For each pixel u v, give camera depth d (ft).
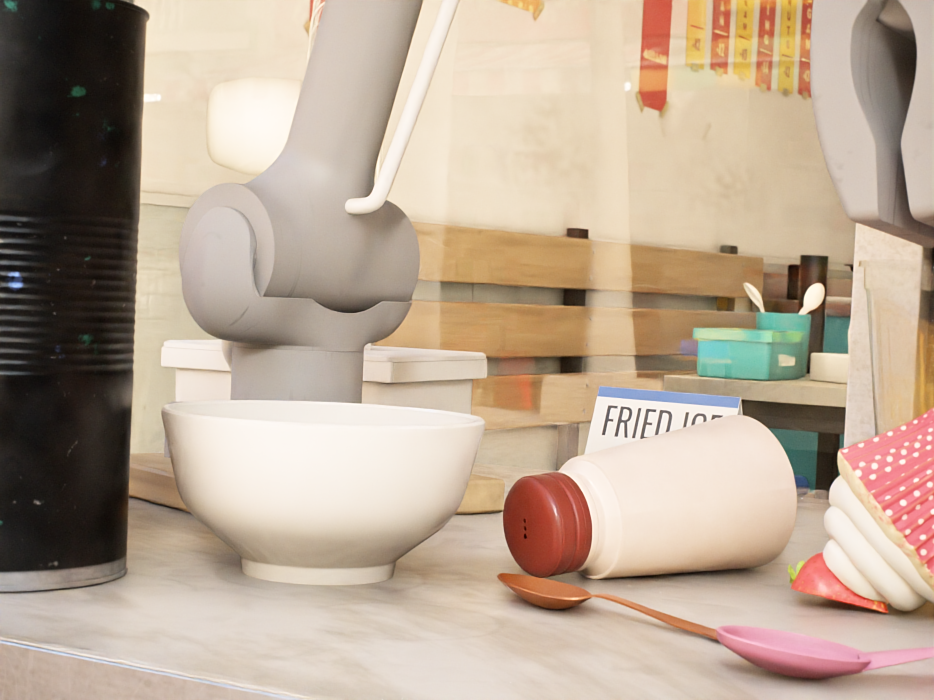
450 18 2.782
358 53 2.799
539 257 10.241
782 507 2.324
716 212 12.700
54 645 1.723
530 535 2.219
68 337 2.015
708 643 1.883
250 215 2.786
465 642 1.829
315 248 2.822
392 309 2.981
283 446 2.035
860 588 2.098
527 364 10.557
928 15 2.046
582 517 2.199
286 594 2.063
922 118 2.050
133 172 2.097
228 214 2.793
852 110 2.108
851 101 2.108
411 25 2.830
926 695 1.677
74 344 2.019
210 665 1.665
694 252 11.990
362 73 2.808
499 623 1.943
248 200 2.788
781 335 8.494
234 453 2.058
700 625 1.937
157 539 2.451
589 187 11.090
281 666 1.675
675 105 12.039
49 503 2.011
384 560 2.165
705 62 12.396
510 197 10.297
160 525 2.590
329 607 1.993
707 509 2.270
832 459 9.991
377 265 2.937
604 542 2.227
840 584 2.117
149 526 2.575
